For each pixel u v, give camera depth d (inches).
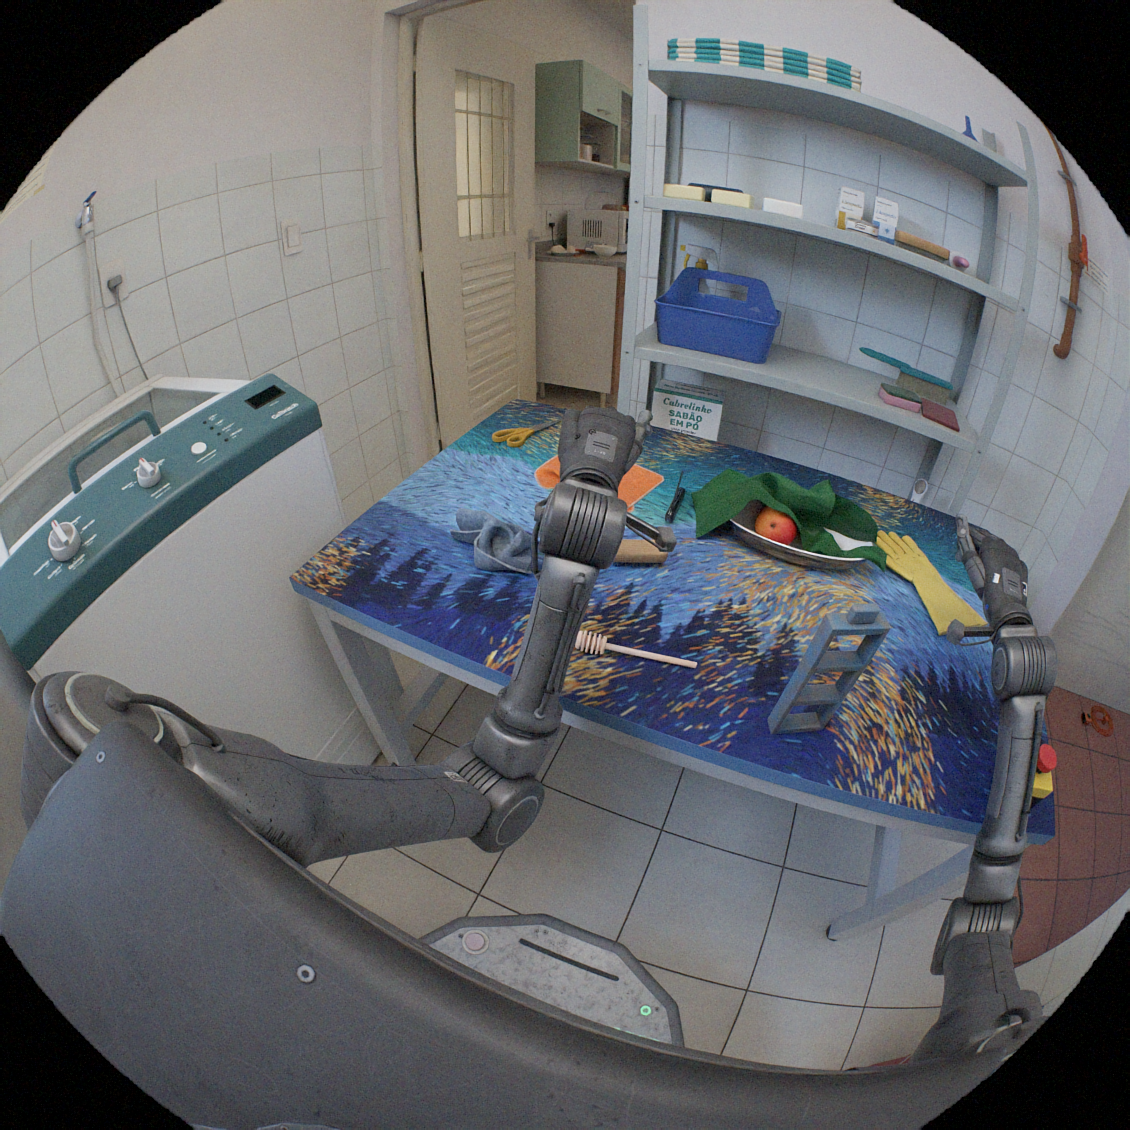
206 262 37.35
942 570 30.41
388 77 41.49
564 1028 3.46
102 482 19.74
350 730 42.75
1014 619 16.85
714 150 37.18
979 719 20.88
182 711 9.39
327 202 47.83
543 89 67.85
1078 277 22.06
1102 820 31.88
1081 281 22.91
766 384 39.90
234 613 27.69
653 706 22.92
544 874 40.92
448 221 64.07
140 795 4.42
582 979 26.27
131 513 19.82
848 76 19.06
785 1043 26.51
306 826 10.89
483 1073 2.78
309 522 32.11
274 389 28.51
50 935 2.27
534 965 27.04
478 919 29.56
